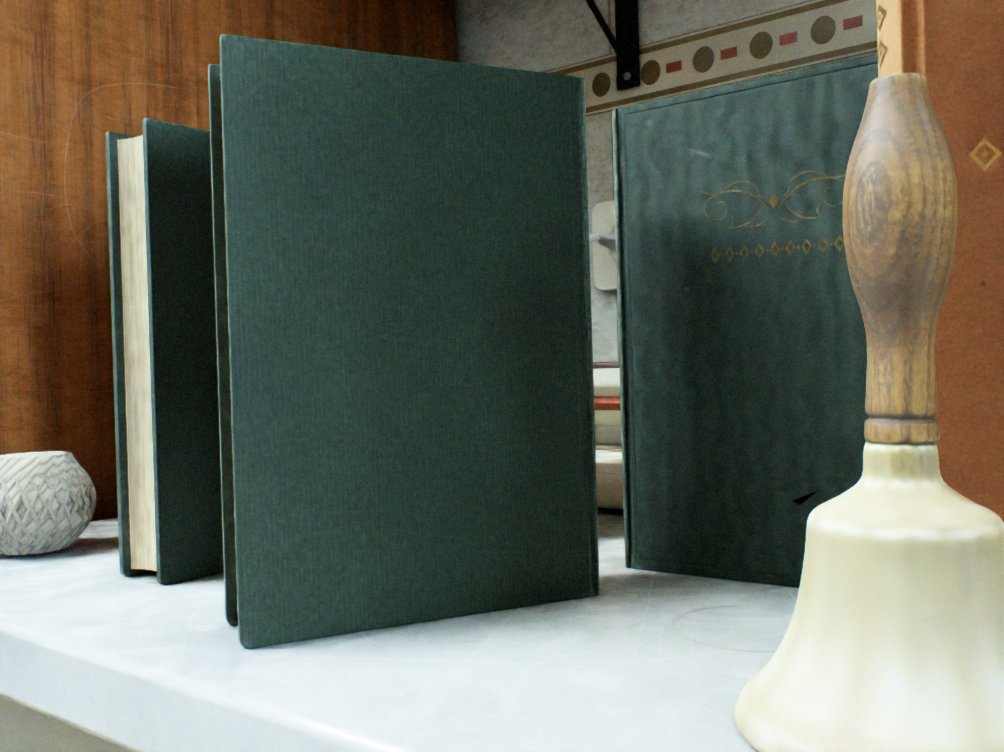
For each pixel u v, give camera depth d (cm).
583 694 25.3
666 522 39.5
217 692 26.6
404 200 32.8
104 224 62.3
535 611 34.0
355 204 32.0
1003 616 20.1
